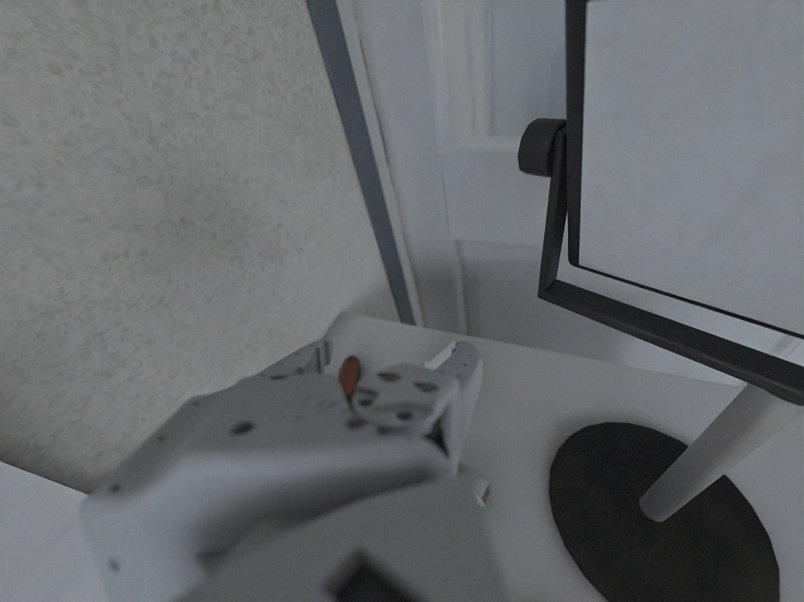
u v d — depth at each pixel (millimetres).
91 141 217
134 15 229
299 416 63
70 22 201
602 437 295
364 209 530
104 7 214
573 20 90
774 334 523
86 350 229
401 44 458
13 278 194
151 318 264
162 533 55
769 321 127
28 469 210
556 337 721
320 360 136
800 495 249
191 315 294
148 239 255
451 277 726
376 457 55
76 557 222
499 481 293
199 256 293
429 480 56
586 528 249
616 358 689
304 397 69
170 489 53
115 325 243
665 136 98
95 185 222
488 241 622
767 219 98
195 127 276
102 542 55
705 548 227
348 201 487
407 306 731
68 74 203
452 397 83
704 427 295
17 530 195
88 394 233
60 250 210
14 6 181
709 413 303
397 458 55
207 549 57
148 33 238
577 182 133
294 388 73
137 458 63
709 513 241
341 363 428
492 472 300
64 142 206
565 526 254
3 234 188
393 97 512
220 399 78
